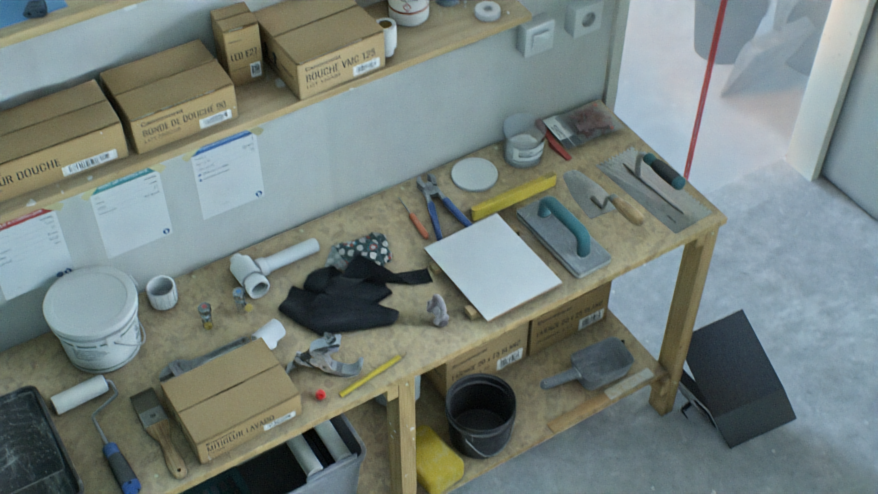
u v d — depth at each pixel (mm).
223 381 2362
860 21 3519
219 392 2344
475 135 2909
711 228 2761
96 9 1881
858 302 3635
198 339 2529
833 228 3849
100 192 2390
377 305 2576
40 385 2448
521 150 2837
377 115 2678
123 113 2109
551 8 2759
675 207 2785
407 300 2601
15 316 2483
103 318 2380
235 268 2609
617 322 3328
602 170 2878
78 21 1877
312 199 2742
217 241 2663
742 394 3130
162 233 2555
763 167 4045
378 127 2705
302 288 2626
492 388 3055
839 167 3918
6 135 2054
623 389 3165
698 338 3272
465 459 3024
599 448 3281
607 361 3231
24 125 2071
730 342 3225
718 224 2767
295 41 2223
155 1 2171
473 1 2458
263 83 2280
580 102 3050
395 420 2625
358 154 2727
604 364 3225
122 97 2122
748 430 3221
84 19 1881
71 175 2103
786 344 3526
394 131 2742
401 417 2591
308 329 2547
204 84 2146
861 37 3569
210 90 2136
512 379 3195
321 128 2609
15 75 2114
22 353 2505
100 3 1885
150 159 2137
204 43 2291
